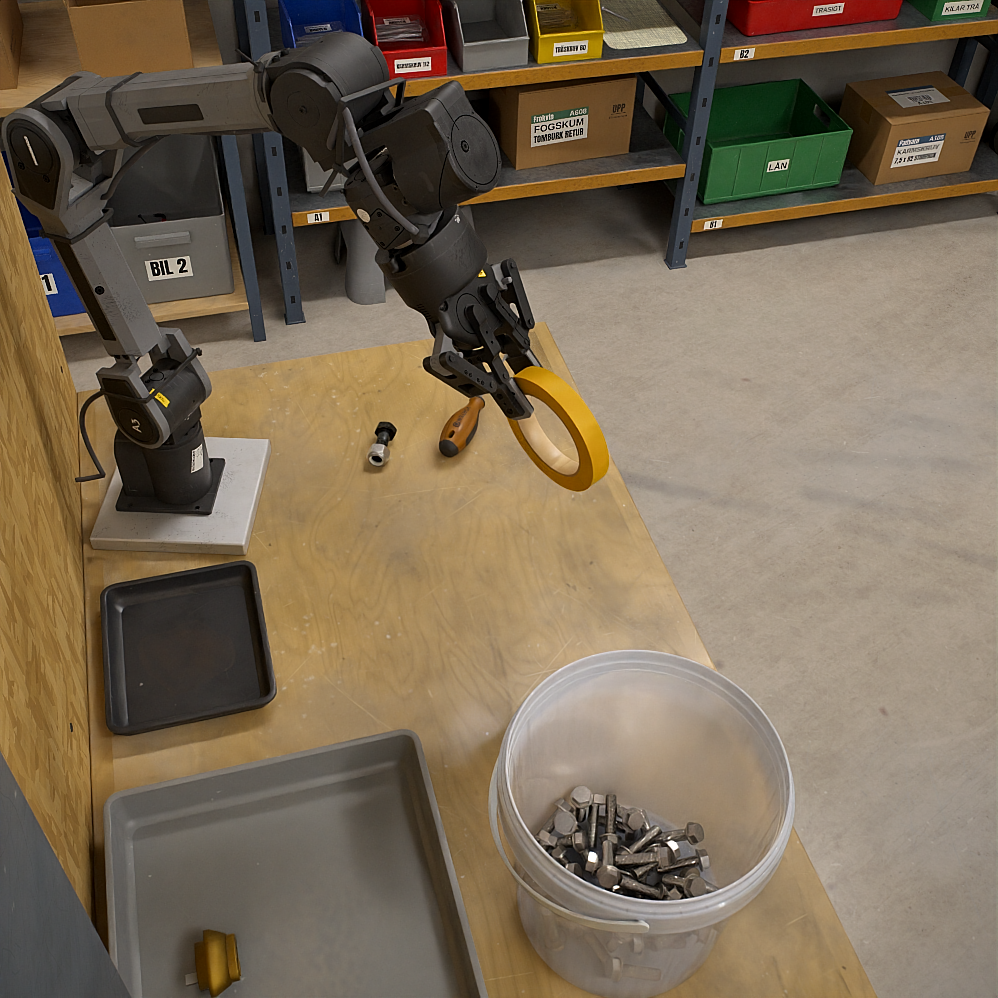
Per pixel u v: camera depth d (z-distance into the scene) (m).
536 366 0.921
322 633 1.124
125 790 0.956
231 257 2.870
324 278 3.021
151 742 1.034
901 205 3.339
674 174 2.880
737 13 2.720
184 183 2.949
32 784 0.794
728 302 2.991
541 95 2.706
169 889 0.937
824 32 2.743
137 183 2.917
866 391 2.757
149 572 1.172
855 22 2.774
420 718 1.059
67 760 0.926
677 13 3.064
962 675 2.186
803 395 2.741
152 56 2.359
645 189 3.366
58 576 1.033
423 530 1.221
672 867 0.945
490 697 1.077
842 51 3.283
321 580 1.170
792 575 2.349
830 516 2.467
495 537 1.217
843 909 1.859
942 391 2.764
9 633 0.807
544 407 1.362
